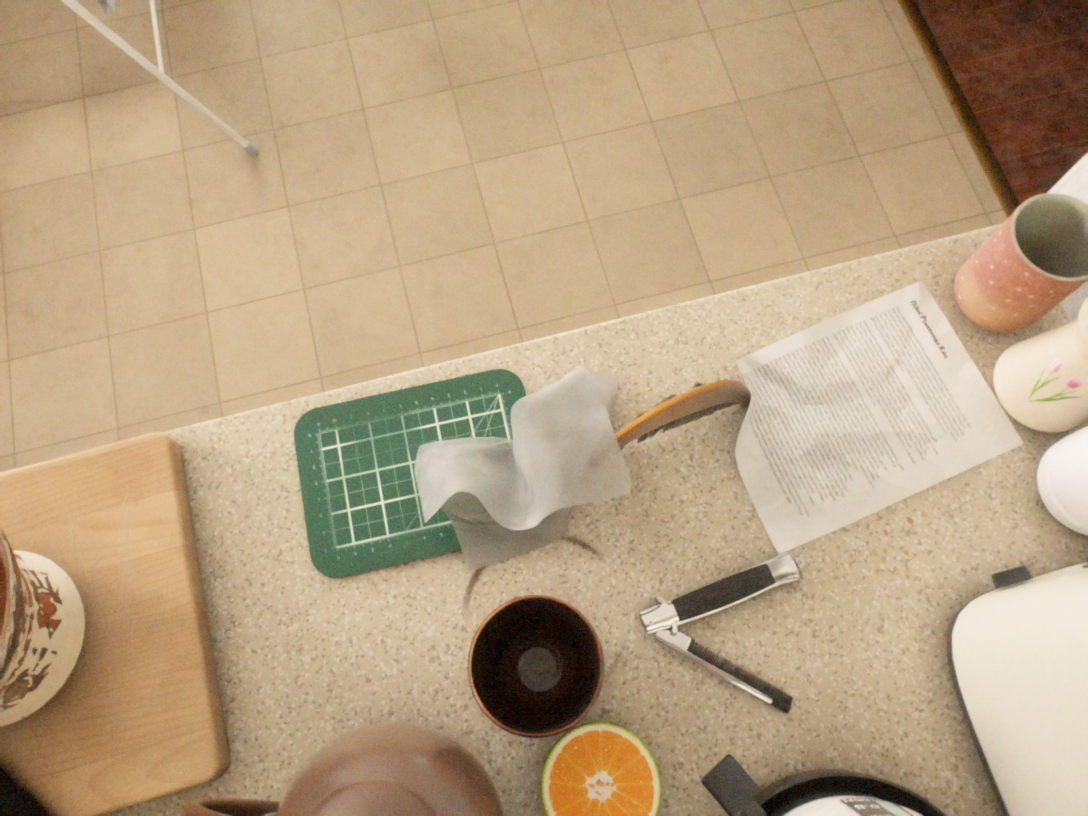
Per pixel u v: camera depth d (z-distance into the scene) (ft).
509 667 1.861
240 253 5.624
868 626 1.911
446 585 1.959
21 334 5.467
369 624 1.934
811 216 5.630
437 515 2.000
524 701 1.824
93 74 6.116
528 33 6.157
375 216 5.694
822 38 6.093
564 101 5.961
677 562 1.965
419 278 5.539
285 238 5.654
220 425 2.094
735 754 1.831
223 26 6.232
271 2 6.295
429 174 5.791
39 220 5.736
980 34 6.079
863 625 1.912
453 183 5.764
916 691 1.865
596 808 1.693
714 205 5.671
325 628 1.933
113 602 1.889
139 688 1.829
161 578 1.904
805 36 6.101
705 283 5.488
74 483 1.979
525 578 1.960
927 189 5.679
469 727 1.859
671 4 6.216
